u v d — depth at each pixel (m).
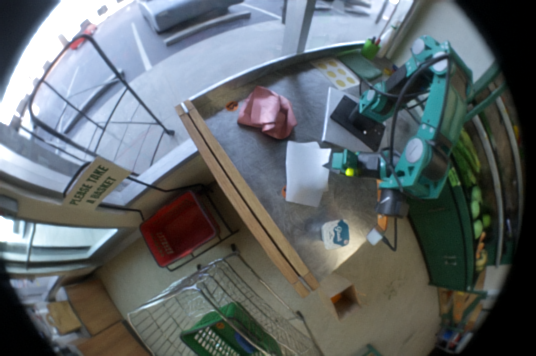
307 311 1.051
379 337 0.889
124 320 0.907
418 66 0.139
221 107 0.459
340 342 0.931
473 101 0.327
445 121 0.109
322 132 0.442
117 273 1.079
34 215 0.179
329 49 0.501
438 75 0.095
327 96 0.476
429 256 0.975
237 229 1.203
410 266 1.096
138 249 1.157
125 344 0.635
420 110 1.009
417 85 0.178
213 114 0.454
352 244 0.369
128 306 0.992
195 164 0.835
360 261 1.147
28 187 0.139
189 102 0.387
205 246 1.187
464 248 0.483
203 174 1.004
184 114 0.375
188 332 0.414
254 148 0.428
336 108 0.437
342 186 0.405
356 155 0.280
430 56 0.097
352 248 0.366
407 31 0.559
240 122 0.433
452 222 0.644
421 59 0.118
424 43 0.096
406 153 0.176
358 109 0.372
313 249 0.368
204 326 0.428
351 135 0.425
